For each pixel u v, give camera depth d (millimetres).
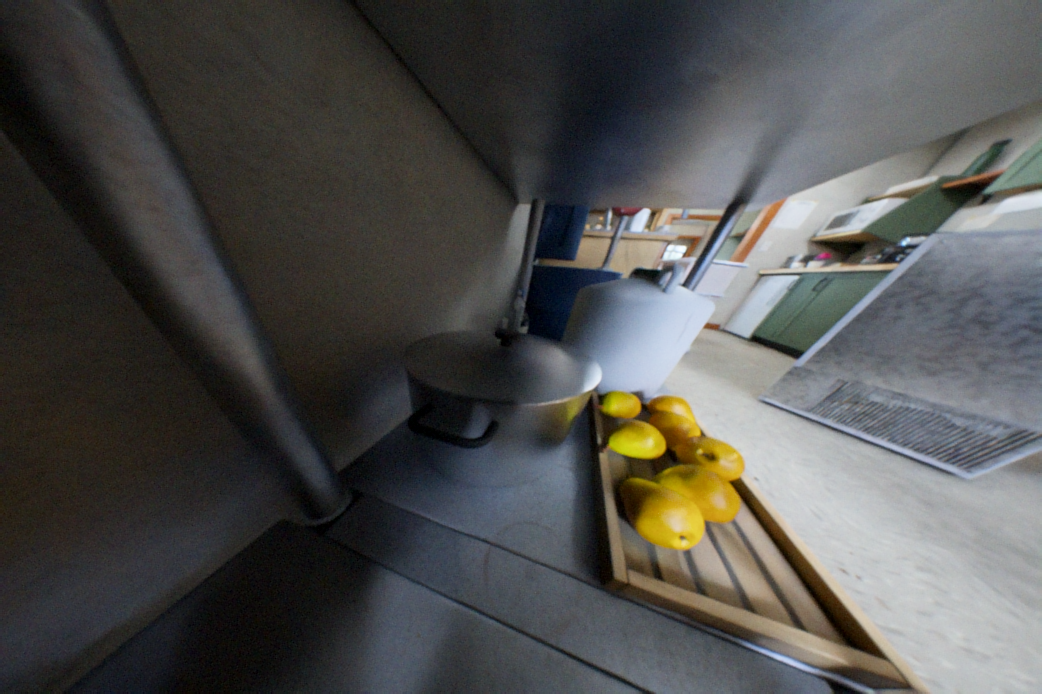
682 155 351
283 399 156
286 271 205
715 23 174
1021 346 588
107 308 132
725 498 231
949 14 155
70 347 125
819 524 496
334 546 214
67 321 122
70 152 75
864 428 804
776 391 986
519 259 883
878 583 401
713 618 175
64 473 135
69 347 125
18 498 125
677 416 361
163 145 88
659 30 182
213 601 174
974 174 1559
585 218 897
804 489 584
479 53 217
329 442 309
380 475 288
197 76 135
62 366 125
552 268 827
